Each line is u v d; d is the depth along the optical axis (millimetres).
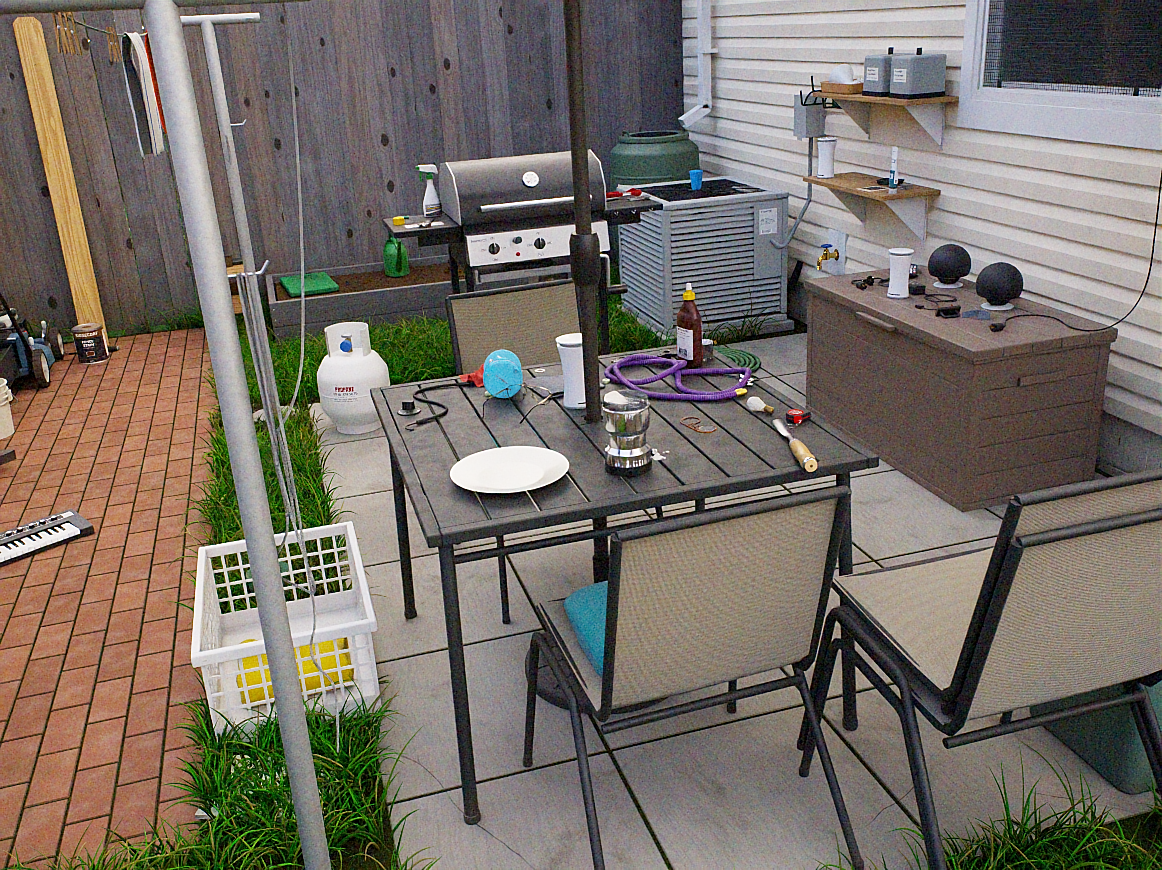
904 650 2072
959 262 4174
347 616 3265
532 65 6757
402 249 6577
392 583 3454
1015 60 4315
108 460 4617
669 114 7113
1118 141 3615
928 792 1993
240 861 2270
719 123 6638
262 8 6219
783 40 5720
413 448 2567
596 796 2460
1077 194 3834
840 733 2626
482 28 6598
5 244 6244
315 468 4340
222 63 6254
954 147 4456
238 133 6400
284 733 1983
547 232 4614
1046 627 1833
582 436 2579
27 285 6348
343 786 2514
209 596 3046
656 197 5712
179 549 3773
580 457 2457
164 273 6539
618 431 2303
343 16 6353
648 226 5729
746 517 1858
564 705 2770
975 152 4333
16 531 3872
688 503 3891
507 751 2629
